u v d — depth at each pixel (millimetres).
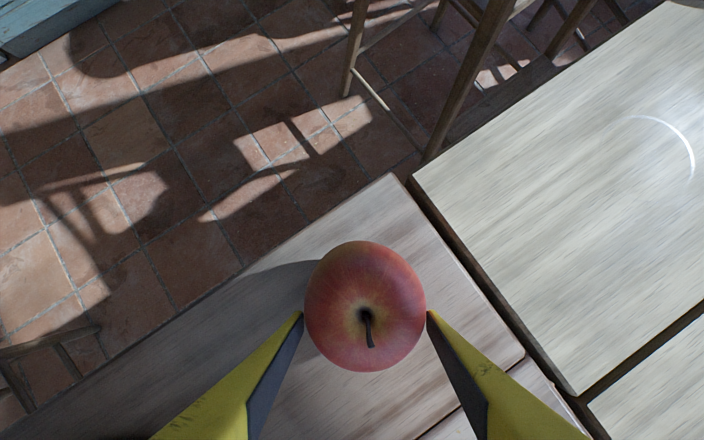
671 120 185
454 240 182
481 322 169
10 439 169
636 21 198
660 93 189
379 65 1030
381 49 1040
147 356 174
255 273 179
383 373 167
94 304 927
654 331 165
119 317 917
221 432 61
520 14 1041
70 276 948
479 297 172
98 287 936
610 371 166
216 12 1094
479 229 179
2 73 1087
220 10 1095
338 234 182
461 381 86
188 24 1090
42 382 893
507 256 175
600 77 192
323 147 986
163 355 173
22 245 970
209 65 1057
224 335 174
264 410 81
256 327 174
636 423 158
